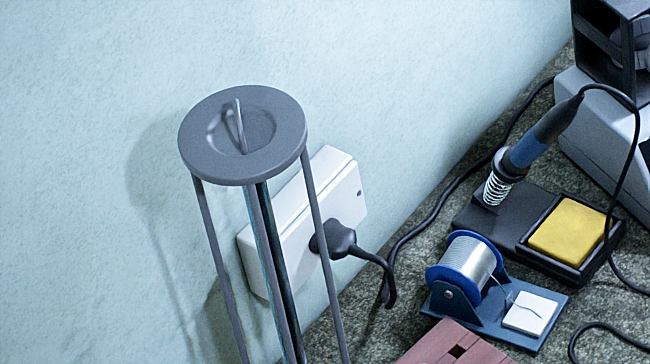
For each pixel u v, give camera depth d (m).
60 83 1.256
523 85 1.807
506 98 1.788
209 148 1.212
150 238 1.407
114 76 1.300
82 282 1.360
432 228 1.700
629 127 1.606
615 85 1.636
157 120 1.359
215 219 1.468
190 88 1.377
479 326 1.606
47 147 1.271
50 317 1.344
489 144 1.761
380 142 1.628
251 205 1.215
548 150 1.744
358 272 1.684
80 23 1.249
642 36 1.673
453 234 1.615
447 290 1.591
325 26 1.490
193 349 1.513
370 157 1.624
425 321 1.627
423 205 1.721
